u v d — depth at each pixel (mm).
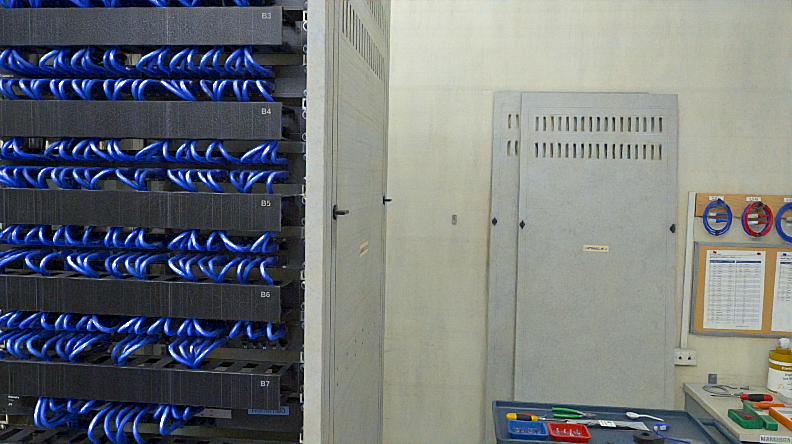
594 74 2276
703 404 2128
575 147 2303
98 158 845
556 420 1975
